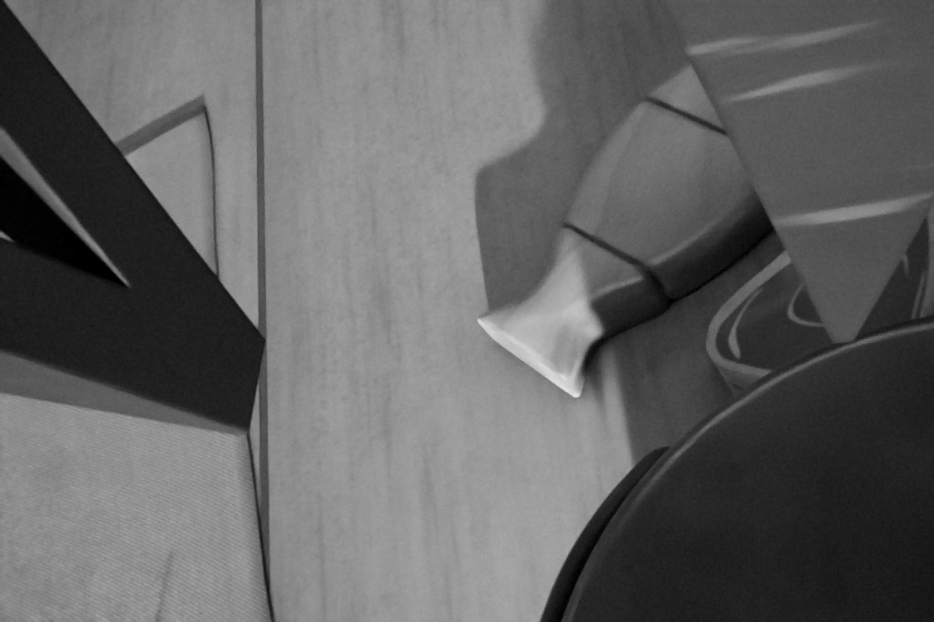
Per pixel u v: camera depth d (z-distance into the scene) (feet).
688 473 0.814
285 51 1.754
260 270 1.557
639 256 1.289
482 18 1.636
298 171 1.621
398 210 1.521
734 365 1.164
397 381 1.391
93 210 0.421
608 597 0.792
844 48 0.238
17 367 0.394
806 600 0.745
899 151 0.274
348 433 1.381
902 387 0.789
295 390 1.440
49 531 1.468
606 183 1.353
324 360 1.446
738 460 0.806
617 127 1.389
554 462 1.266
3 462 1.553
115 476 1.472
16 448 1.557
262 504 1.376
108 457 1.492
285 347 1.478
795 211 0.301
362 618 1.258
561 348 1.274
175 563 1.374
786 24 0.232
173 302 0.441
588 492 1.235
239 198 1.638
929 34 0.234
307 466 1.379
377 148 1.588
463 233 1.463
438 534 1.274
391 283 1.466
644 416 1.254
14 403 1.599
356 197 1.558
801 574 0.754
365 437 1.369
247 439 1.425
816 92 0.253
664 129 1.360
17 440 1.563
